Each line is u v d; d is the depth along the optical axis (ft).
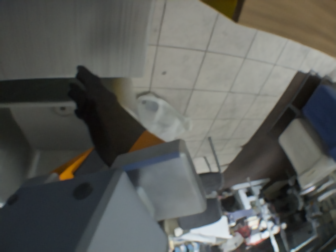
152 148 0.218
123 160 0.216
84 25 0.485
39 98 0.745
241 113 5.661
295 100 5.763
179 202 0.212
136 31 0.540
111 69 0.622
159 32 3.319
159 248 0.180
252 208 10.752
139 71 0.653
